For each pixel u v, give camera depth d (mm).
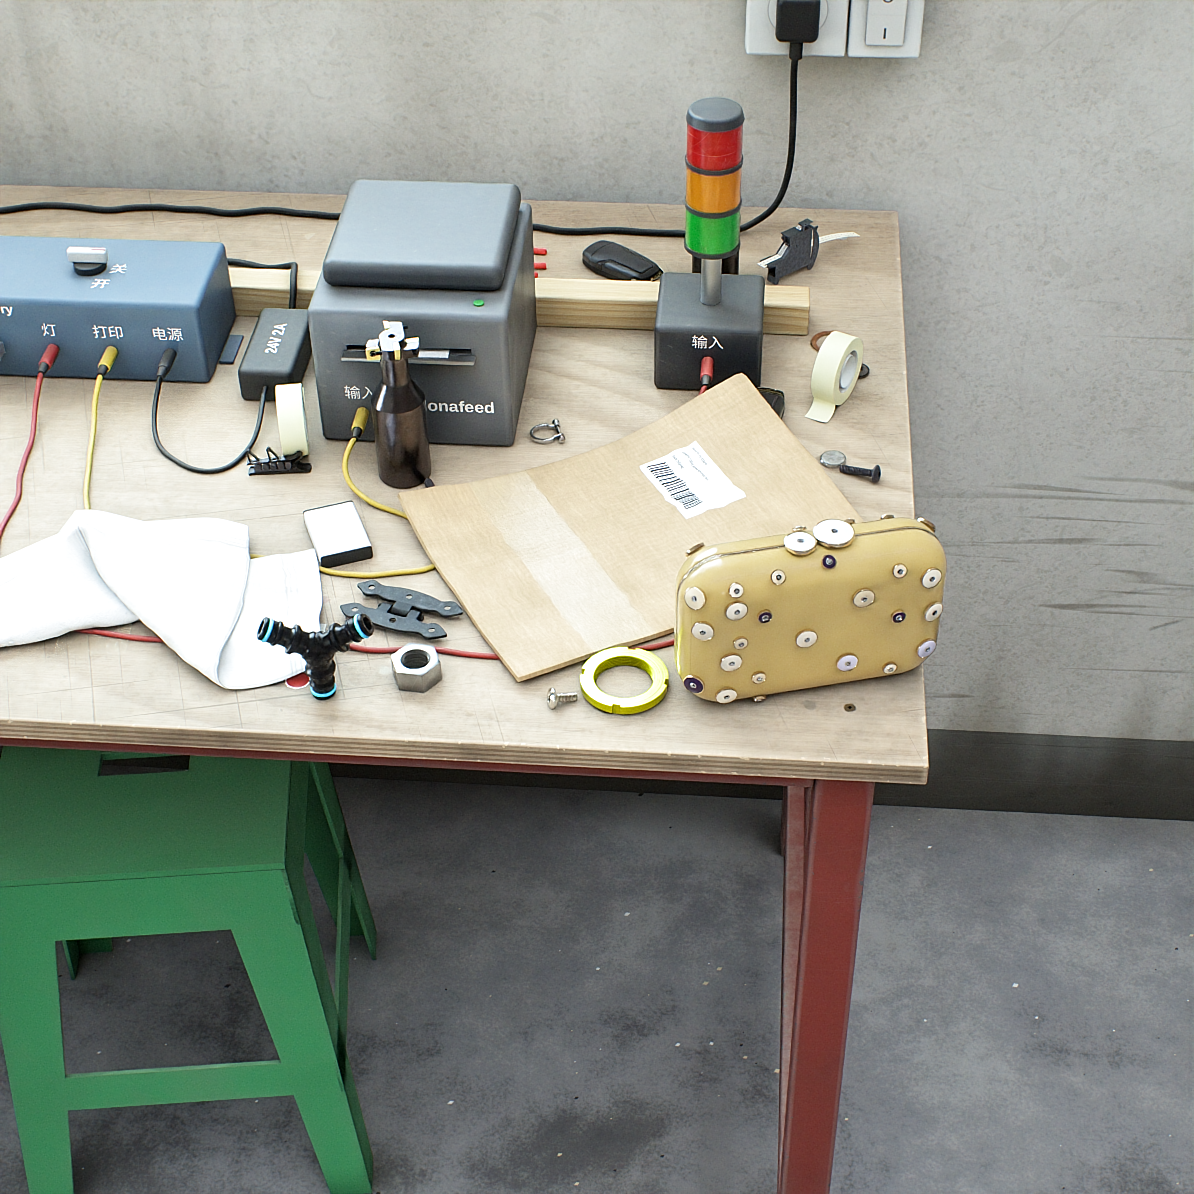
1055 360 1911
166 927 1717
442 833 2309
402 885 2250
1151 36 1691
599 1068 2058
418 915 2216
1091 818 2311
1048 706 2208
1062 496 2017
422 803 2345
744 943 2180
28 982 1745
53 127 1838
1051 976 2139
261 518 1473
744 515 1454
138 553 1419
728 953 2169
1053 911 2207
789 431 1508
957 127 1761
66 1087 1829
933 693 2210
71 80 1805
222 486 1503
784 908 1986
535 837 2302
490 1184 1956
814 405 1565
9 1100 2039
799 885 2006
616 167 1816
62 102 1820
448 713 1314
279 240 1775
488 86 1774
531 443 1539
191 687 1336
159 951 2183
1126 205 1797
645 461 1509
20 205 1817
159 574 1395
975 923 2196
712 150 1470
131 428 1562
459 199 1542
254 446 1541
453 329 1466
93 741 1322
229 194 1838
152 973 2160
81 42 1779
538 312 1653
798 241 1694
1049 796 2298
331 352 1489
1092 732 2228
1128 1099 2020
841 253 1744
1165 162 1766
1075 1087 2031
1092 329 1885
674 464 1504
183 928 1719
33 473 1519
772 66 1738
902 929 2191
